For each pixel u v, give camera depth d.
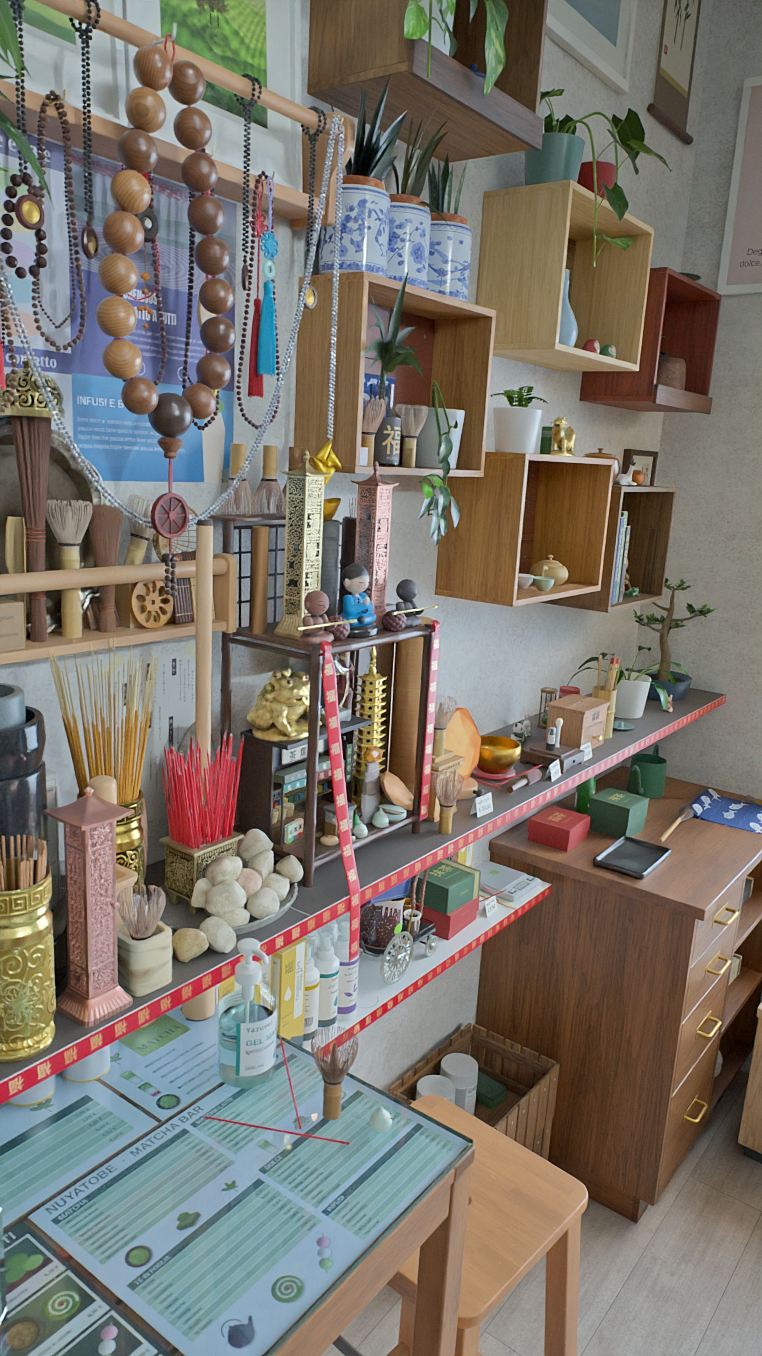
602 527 2.171
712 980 2.354
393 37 1.340
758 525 2.697
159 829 1.486
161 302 1.200
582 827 2.408
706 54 2.578
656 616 2.922
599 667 2.306
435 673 1.584
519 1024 2.457
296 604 1.411
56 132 1.104
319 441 1.531
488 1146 1.557
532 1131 2.240
